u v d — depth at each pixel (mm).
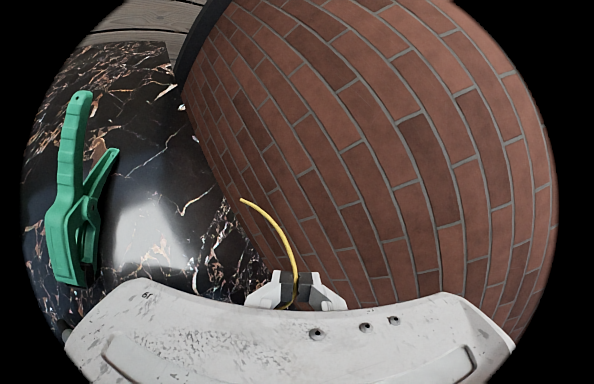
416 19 77
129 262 116
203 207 205
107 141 117
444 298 52
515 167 81
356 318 53
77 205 54
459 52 70
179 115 209
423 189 220
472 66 69
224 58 345
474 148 134
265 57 280
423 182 216
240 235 231
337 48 194
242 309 59
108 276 92
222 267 196
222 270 194
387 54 154
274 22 214
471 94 99
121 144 134
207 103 475
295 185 389
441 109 148
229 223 225
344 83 226
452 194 186
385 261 315
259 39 259
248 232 611
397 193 254
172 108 201
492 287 138
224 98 415
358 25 144
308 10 163
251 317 54
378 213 291
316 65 234
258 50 278
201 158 223
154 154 170
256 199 501
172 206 174
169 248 157
